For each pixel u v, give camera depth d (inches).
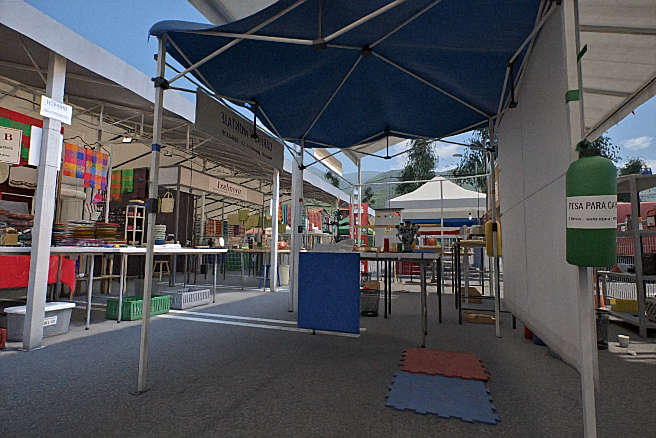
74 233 200.96
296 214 154.12
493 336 114.43
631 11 114.73
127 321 130.44
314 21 74.60
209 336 109.68
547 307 64.54
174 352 92.36
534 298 73.78
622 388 71.56
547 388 71.05
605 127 186.92
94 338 105.50
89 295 117.02
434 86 109.48
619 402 64.79
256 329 120.10
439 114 120.59
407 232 104.35
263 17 66.70
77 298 187.22
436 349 98.36
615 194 38.74
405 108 119.48
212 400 63.42
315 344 101.96
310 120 131.29
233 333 113.98
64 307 109.94
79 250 111.25
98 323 126.37
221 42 83.41
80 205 456.60
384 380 74.30
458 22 74.26
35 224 95.93
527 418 58.07
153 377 74.32
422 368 80.05
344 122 129.77
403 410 60.04
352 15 77.51
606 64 143.34
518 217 87.94
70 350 92.95
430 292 235.46
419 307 171.78
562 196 55.44
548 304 63.82
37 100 267.11
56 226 193.73
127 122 295.97
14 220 175.44
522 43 74.73
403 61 101.31
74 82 174.98
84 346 96.87
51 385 69.33
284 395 66.00
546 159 63.54
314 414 58.52
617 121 174.96
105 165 215.97
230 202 670.61
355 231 334.95
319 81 108.04
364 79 110.34
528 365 85.41
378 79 110.88
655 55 130.69
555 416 58.91
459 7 70.78
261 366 82.19
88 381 71.64
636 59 135.53
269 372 78.24
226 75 90.86
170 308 159.08
